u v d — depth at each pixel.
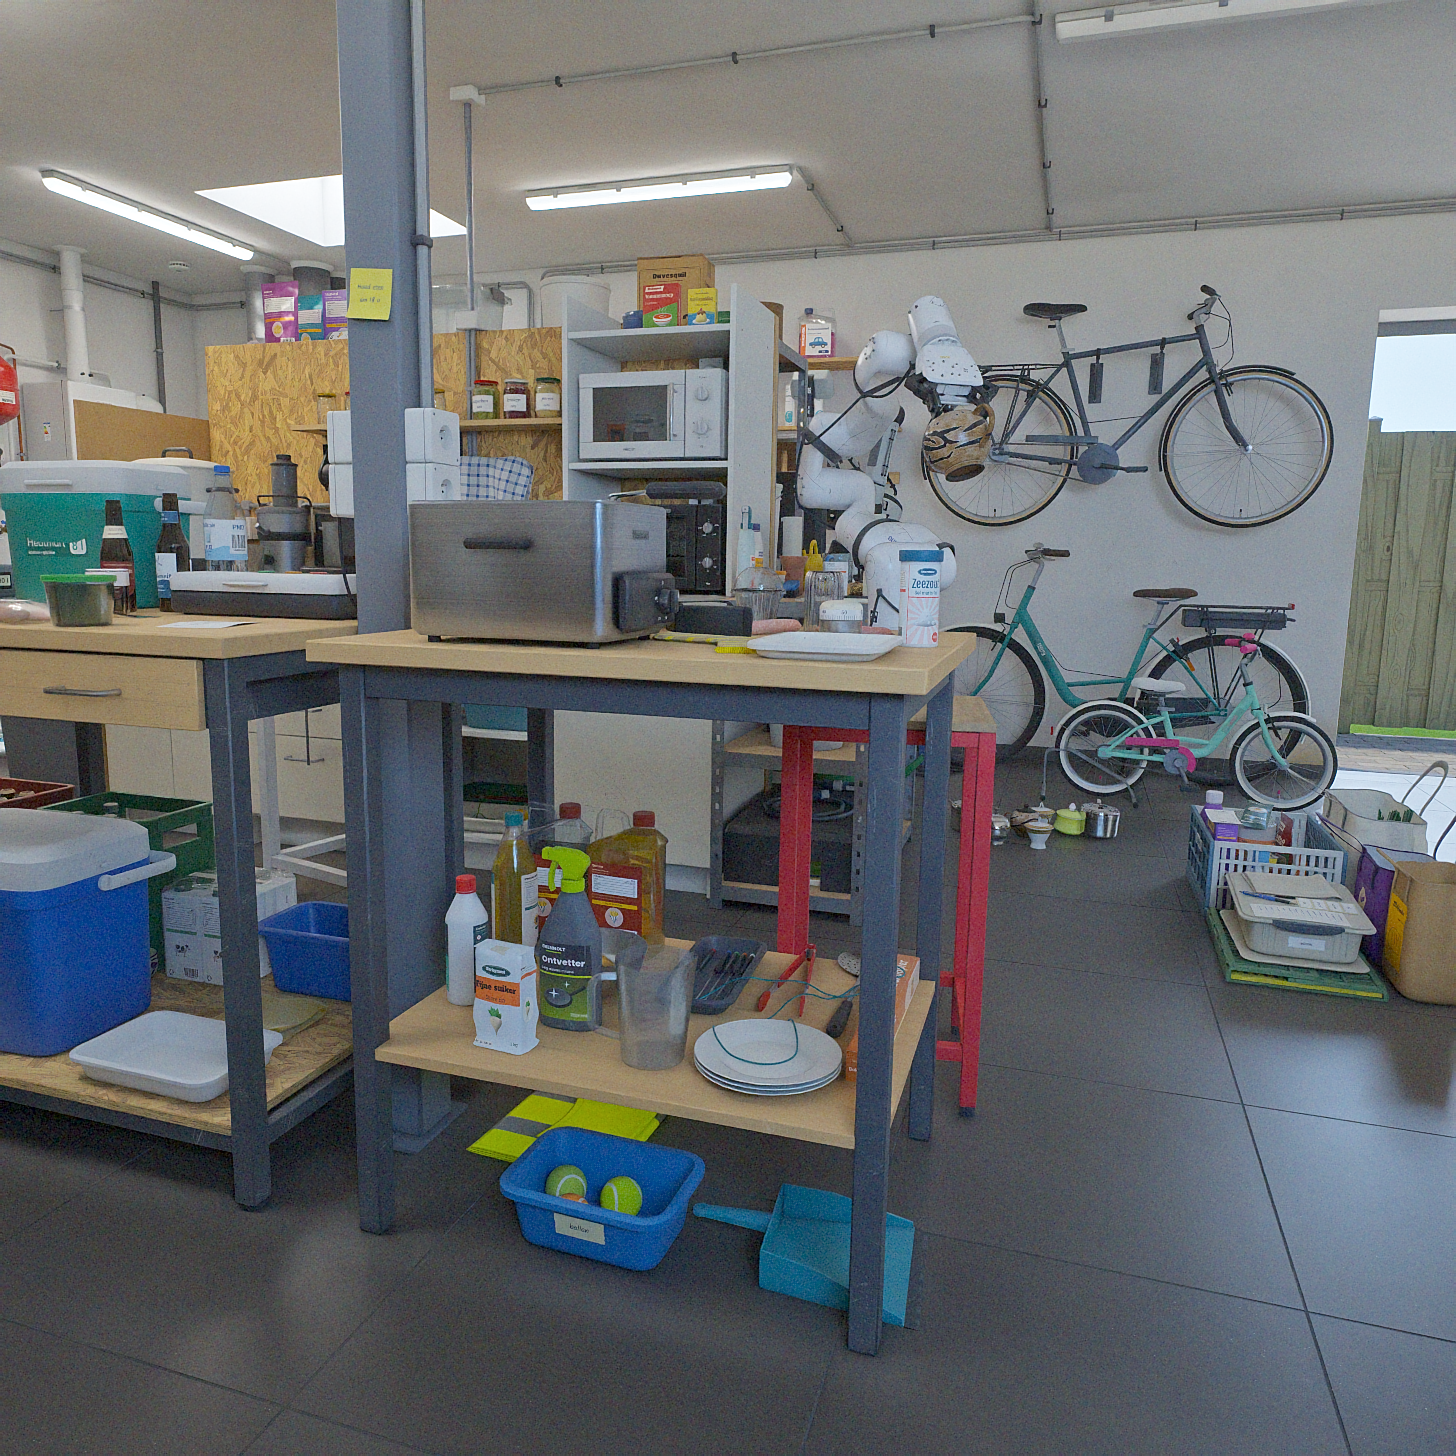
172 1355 1.383
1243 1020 2.439
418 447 1.708
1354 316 4.864
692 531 3.292
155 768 3.838
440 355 3.904
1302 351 4.947
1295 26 3.204
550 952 1.642
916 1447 1.256
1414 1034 2.379
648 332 3.217
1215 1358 1.404
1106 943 2.916
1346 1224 1.692
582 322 3.391
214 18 3.250
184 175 4.629
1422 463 6.255
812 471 2.199
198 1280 1.525
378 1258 1.577
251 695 1.666
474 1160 1.835
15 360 5.690
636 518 1.455
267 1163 1.695
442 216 5.448
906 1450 1.252
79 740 2.442
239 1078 1.647
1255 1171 1.836
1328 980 2.621
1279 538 5.081
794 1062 1.521
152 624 1.746
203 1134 1.697
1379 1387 1.358
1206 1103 2.063
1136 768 4.643
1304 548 5.054
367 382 1.712
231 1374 1.352
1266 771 4.885
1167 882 3.477
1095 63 3.461
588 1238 1.564
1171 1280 1.554
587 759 3.291
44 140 4.251
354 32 1.636
